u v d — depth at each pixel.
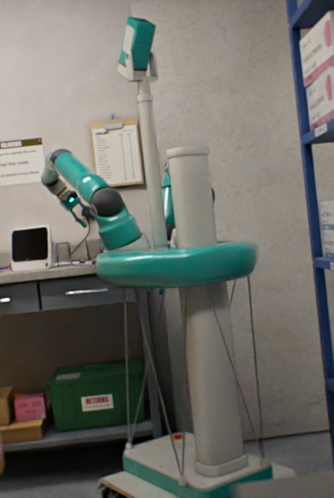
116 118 3.258
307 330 3.103
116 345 3.280
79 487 2.760
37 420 2.859
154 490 2.244
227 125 3.067
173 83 3.050
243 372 3.089
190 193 2.142
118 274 2.110
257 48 3.070
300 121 2.088
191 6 3.049
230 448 2.166
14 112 3.246
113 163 3.235
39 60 3.244
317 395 3.111
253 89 3.071
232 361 2.191
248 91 3.070
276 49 3.075
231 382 2.181
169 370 3.288
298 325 3.101
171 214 2.689
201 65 3.056
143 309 2.758
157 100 3.047
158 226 2.357
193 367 2.153
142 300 2.758
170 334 3.067
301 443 2.998
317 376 3.109
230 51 3.063
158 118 3.048
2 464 0.293
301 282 3.098
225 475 2.140
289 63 3.079
